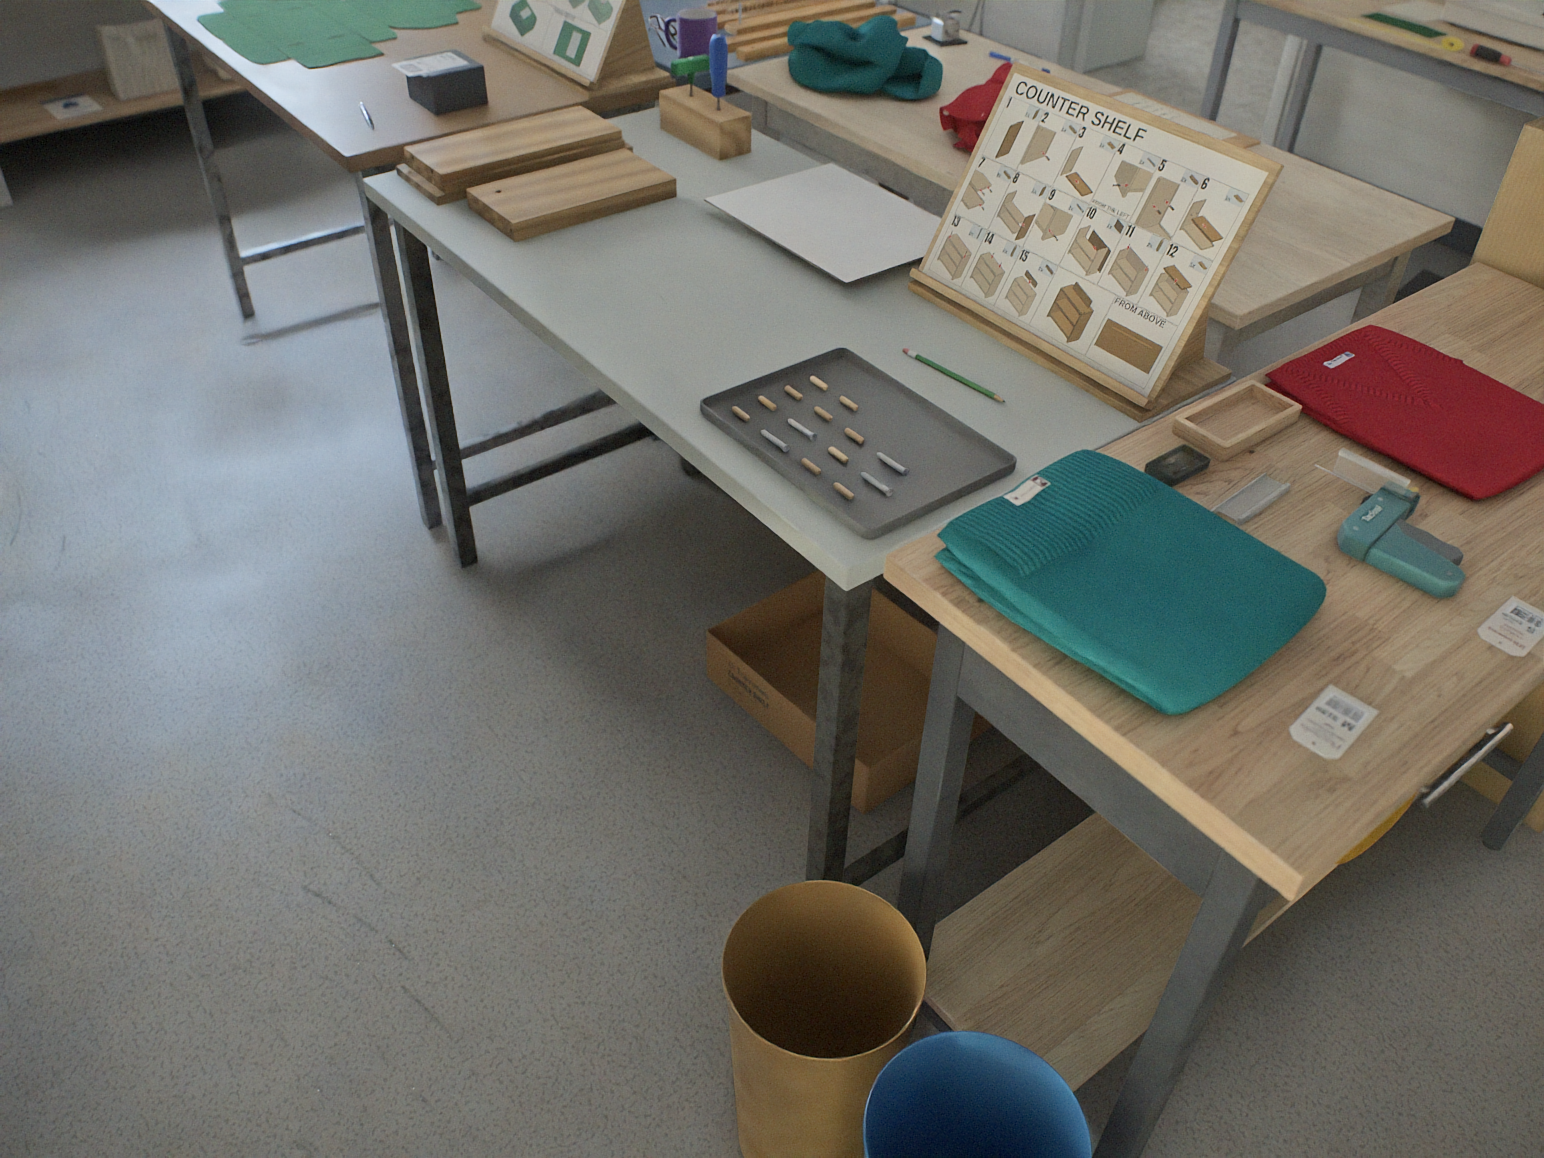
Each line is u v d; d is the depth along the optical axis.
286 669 2.387
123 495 2.799
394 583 2.588
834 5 2.814
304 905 1.981
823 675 1.538
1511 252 1.813
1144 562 1.204
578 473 2.900
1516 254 1.808
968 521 1.239
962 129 2.116
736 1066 1.519
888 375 1.617
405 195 2.061
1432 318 1.692
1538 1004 1.886
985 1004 1.667
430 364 2.313
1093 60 5.201
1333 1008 1.879
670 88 2.466
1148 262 1.576
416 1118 1.718
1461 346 1.634
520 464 2.923
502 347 3.334
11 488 2.811
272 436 2.991
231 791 2.155
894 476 1.471
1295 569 1.201
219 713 2.295
